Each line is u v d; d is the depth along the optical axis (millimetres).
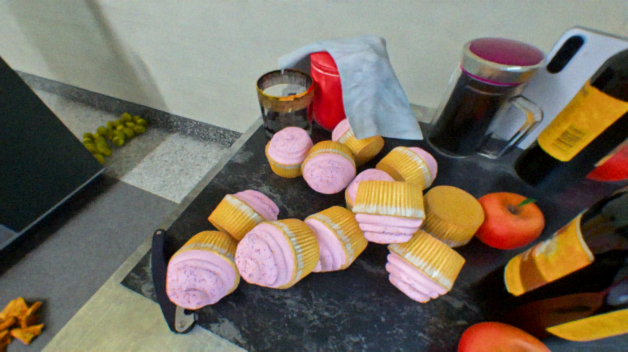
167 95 1592
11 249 1235
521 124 376
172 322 231
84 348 233
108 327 243
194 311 250
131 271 277
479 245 291
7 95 997
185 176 1546
